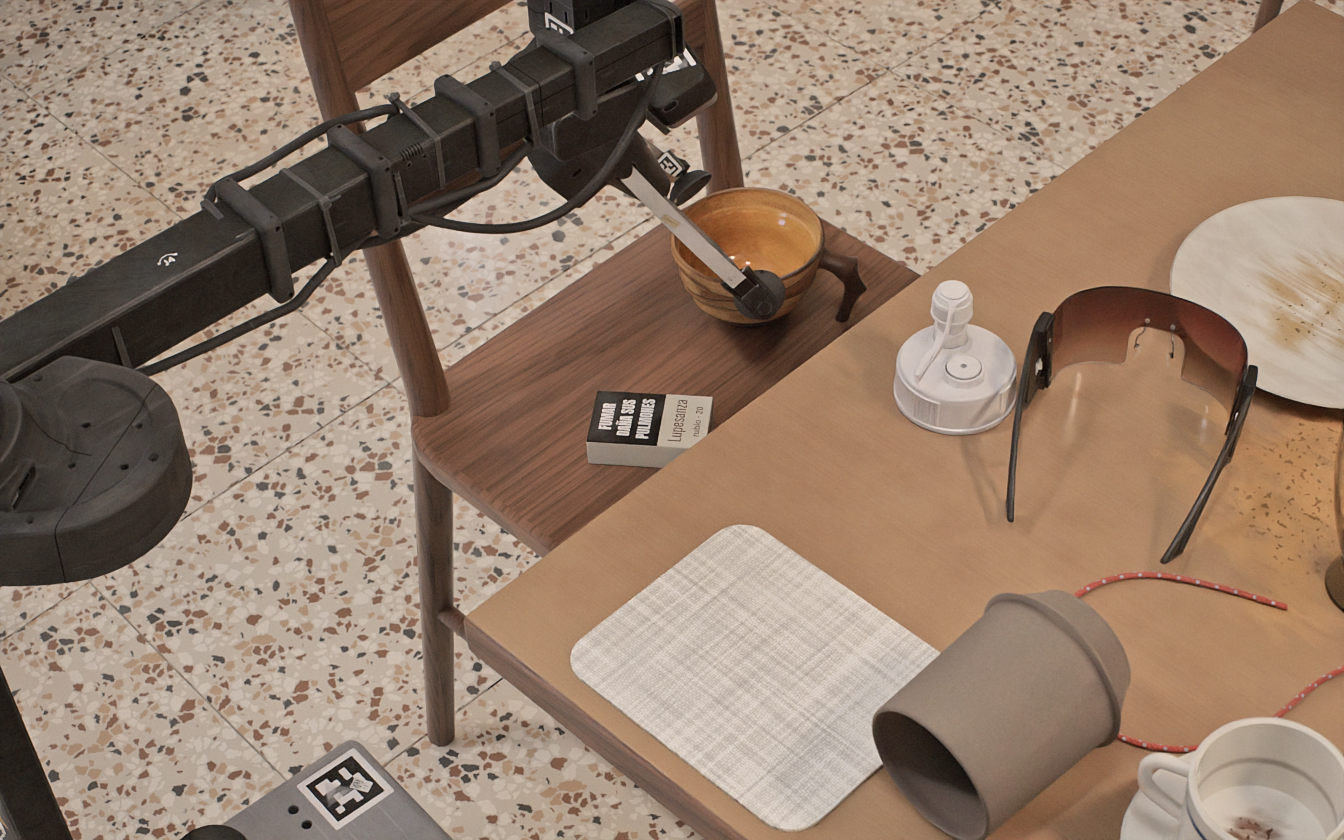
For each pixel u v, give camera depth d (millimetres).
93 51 2787
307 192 1235
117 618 2110
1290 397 1208
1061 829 1033
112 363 1183
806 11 2809
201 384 2338
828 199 2539
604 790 1968
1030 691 990
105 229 2527
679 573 1143
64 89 2729
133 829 1937
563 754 1996
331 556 2165
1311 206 1328
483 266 2464
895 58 2735
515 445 1625
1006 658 997
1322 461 1198
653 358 1688
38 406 1113
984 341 1229
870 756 1061
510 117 1308
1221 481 1188
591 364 1685
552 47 1330
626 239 2493
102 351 1173
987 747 977
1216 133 1404
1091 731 1009
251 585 2139
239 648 2084
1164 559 1134
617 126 1422
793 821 1036
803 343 1698
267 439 2279
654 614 1124
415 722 2022
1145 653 1106
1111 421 1221
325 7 1430
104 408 1118
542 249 2483
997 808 985
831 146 2609
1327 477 1189
